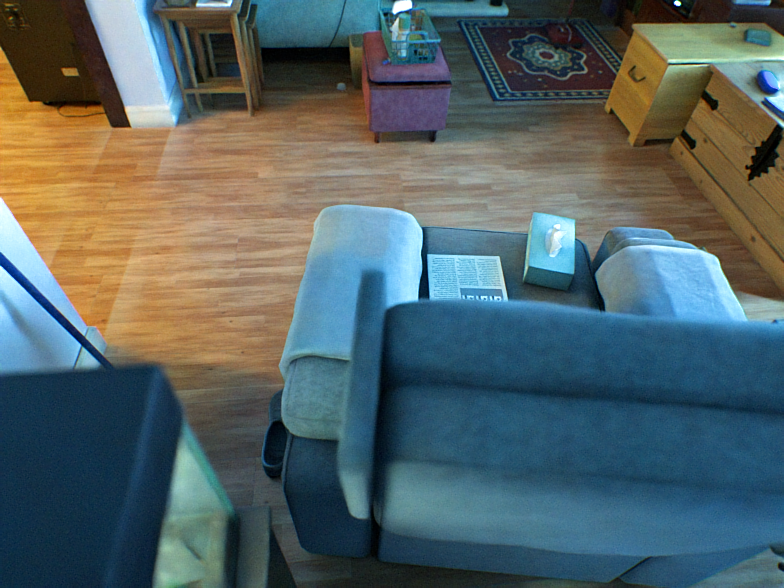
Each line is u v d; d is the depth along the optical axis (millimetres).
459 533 862
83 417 372
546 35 3410
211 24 2407
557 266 1318
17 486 338
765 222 2051
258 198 2259
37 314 1369
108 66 2364
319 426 970
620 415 533
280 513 1382
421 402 538
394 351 560
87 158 2416
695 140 2422
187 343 1738
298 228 2138
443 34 3468
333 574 1289
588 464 511
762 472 507
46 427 366
